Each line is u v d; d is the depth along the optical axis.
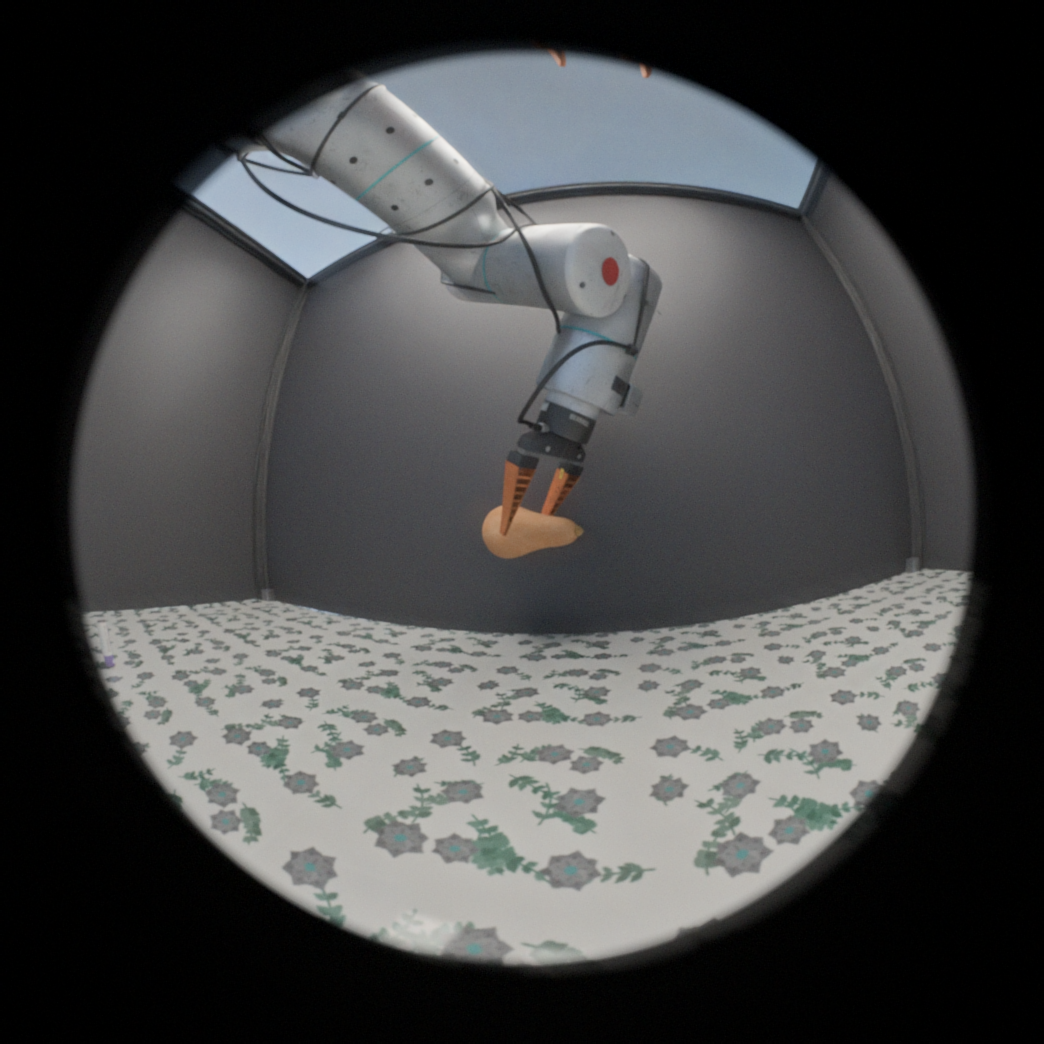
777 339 0.405
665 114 0.376
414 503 0.536
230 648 0.270
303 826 0.070
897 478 0.314
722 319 0.434
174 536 0.384
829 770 0.067
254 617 0.441
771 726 0.134
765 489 0.406
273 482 0.645
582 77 0.284
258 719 0.151
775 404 0.406
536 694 0.267
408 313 0.582
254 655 0.274
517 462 0.349
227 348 0.491
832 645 0.204
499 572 0.494
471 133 0.538
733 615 0.405
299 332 0.686
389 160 0.135
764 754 0.110
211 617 0.371
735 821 0.071
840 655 0.177
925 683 0.062
